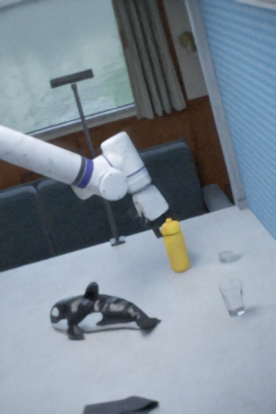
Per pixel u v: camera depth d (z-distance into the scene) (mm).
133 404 2280
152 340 2634
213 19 3090
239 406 2150
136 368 2490
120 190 2852
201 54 3382
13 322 3048
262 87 2597
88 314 2784
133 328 2750
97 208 4605
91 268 3356
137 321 2653
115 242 3529
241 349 2430
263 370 2287
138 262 3285
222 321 2630
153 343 2613
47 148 2761
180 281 3008
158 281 3060
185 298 2863
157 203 3061
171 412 2210
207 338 2551
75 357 2660
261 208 3231
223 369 2351
